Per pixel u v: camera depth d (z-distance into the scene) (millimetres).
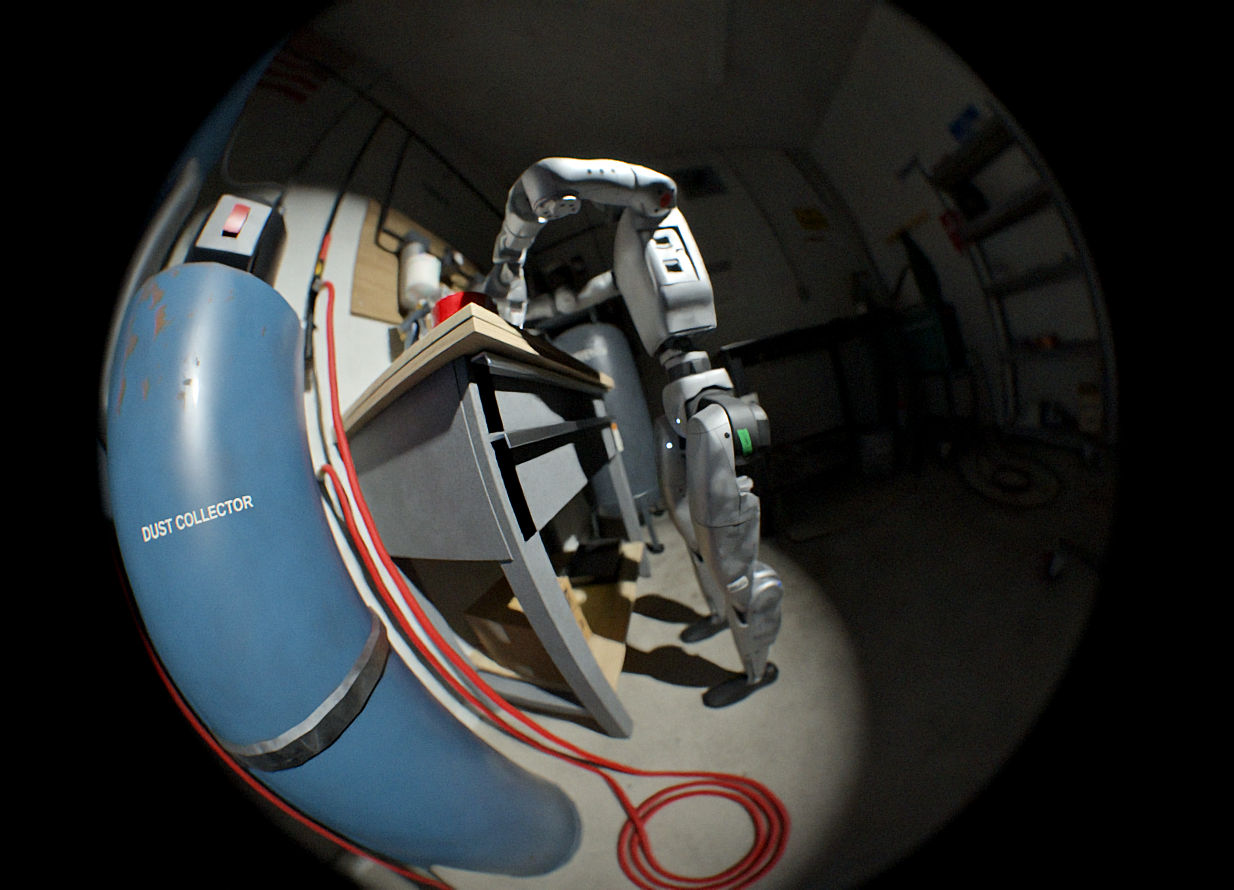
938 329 508
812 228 1255
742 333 1542
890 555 478
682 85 631
